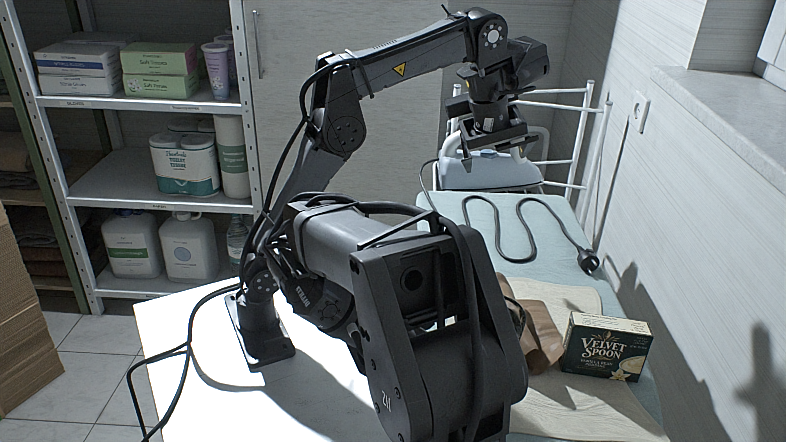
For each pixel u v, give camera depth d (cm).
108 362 201.1
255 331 92.2
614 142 153.5
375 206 49.5
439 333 36.3
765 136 83.9
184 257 215.5
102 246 240.4
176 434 76.7
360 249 37.6
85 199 196.1
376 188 185.5
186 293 102.6
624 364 80.6
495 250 111.0
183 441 75.8
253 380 85.3
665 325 118.4
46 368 189.7
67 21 212.9
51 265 218.9
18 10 211.8
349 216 49.3
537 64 86.9
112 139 229.6
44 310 224.0
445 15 157.1
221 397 82.3
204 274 219.5
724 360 96.1
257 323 91.6
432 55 80.2
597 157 149.7
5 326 172.3
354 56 76.9
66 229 202.5
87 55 173.5
